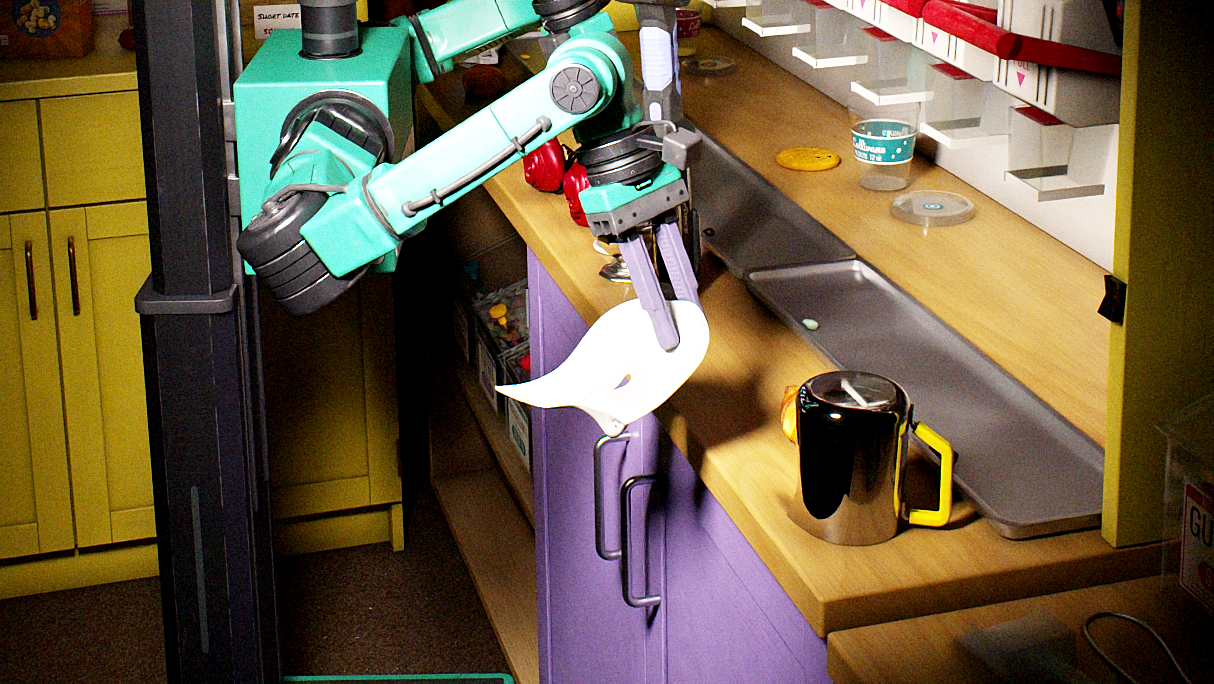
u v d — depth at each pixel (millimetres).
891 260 2006
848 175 2305
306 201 1521
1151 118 1321
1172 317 1361
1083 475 1498
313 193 1531
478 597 2996
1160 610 1341
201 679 2038
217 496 1990
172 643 2039
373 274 3013
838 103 2636
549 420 2204
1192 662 1275
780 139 2466
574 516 2118
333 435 3059
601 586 2020
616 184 1507
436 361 3142
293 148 1843
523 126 1457
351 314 3025
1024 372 1709
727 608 1592
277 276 1519
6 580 3019
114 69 2846
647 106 1862
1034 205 2102
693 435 1599
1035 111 1416
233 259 1988
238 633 2033
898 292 1875
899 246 2049
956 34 1379
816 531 1413
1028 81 1388
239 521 2012
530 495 2582
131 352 2940
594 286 1949
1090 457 1524
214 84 1921
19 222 2844
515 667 2607
